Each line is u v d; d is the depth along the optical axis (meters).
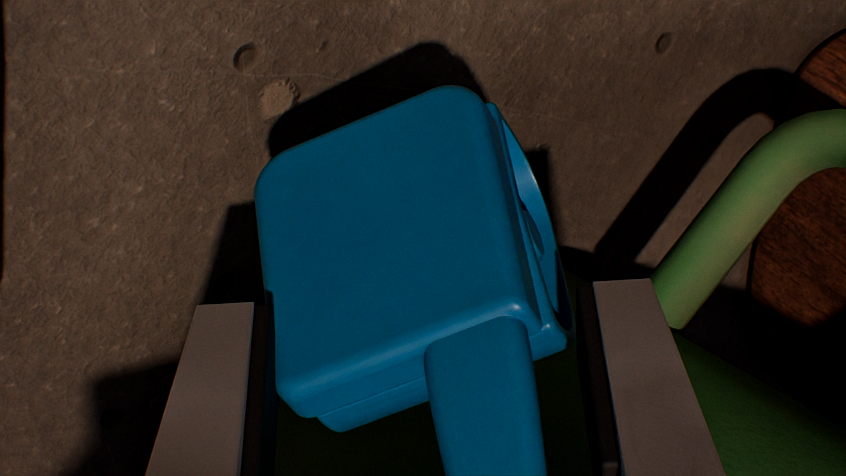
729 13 0.335
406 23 0.289
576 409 0.263
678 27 0.329
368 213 0.227
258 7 0.269
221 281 0.292
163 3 0.259
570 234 0.339
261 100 0.279
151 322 0.288
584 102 0.323
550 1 0.306
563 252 0.341
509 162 0.233
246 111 0.278
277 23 0.273
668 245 0.359
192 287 0.289
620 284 0.218
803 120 0.292
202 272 0.289
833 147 0.288
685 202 0.356
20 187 0.259
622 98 0.329
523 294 0.212
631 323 0.211
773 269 0.370
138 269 0.281
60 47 0.252
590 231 0.342
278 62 0.277
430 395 0.210
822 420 0.274
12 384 0.277
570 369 0.272
